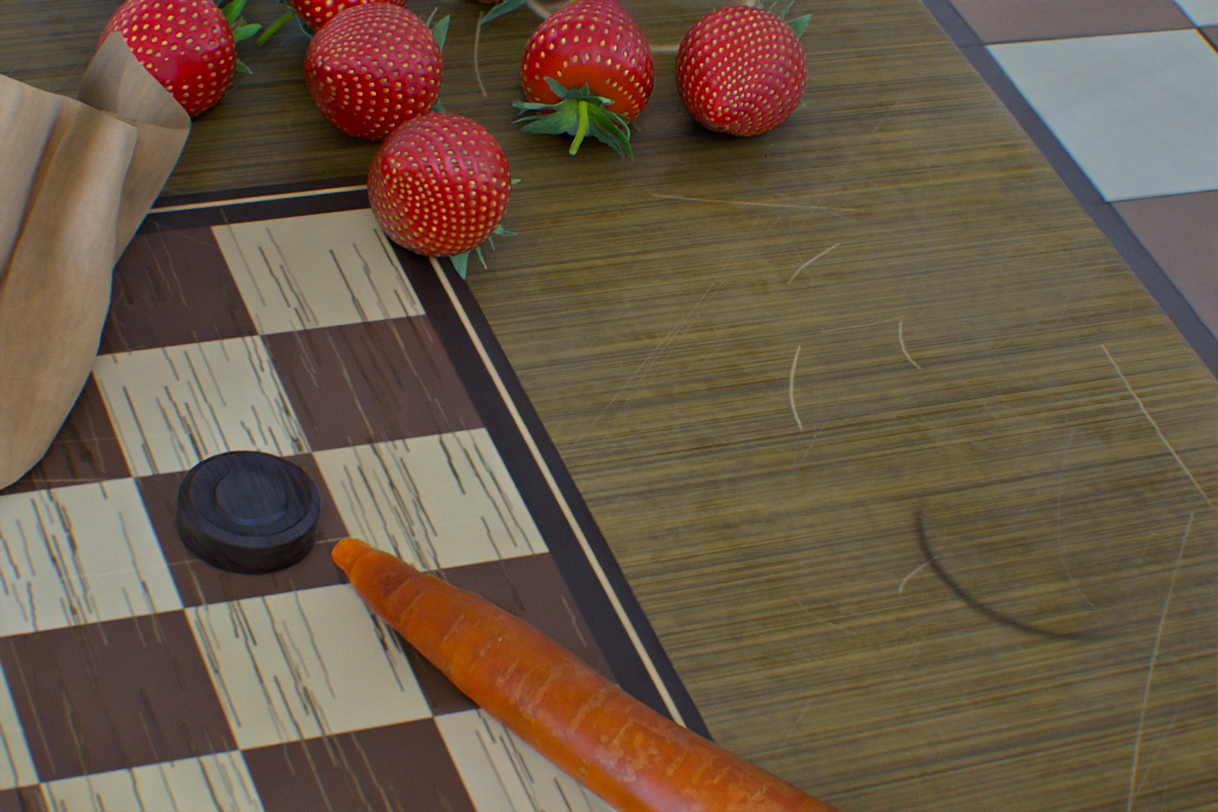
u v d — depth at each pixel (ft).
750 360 2.507
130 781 2.042
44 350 2.226
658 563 2.299
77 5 2.751
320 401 2.378
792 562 2.324
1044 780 2.186
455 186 2.443
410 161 2.418
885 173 2.749
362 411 2.379
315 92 2.559
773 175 2.717
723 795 2.018
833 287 2.603
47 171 2.221
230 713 2.106
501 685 2.102
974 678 2.257
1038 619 2.319
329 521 2.274
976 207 2.731
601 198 2.648
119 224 2.338
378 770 2.088
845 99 2.832
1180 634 2.332
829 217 2.682
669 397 2.453
